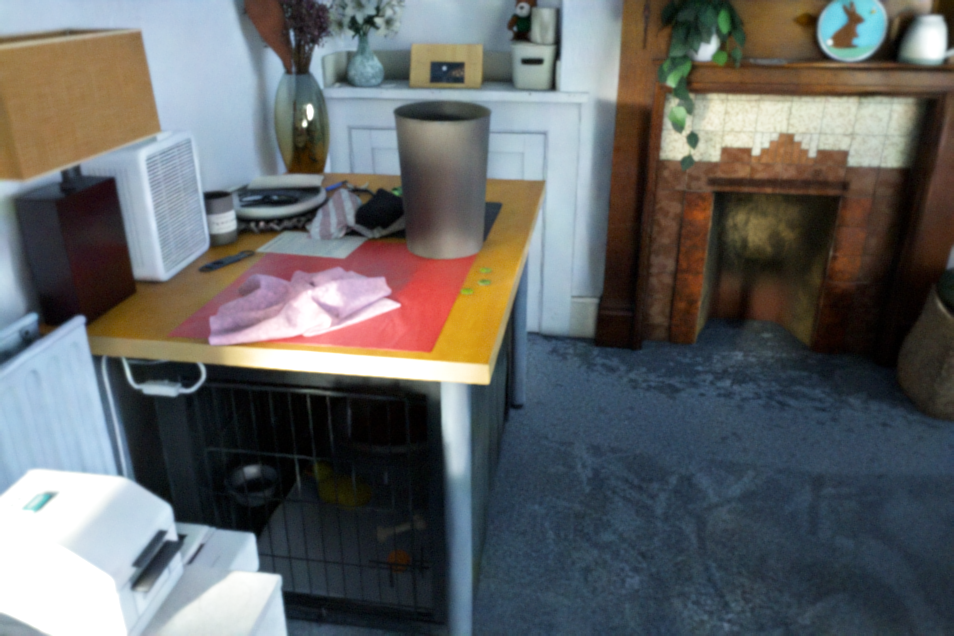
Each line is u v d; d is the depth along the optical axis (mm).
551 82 2723
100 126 1296
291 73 2176
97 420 1342
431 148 1535
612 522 2015
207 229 1722
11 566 816
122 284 1454
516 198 2121
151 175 1490
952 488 2143
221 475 1789
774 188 2700
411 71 2781
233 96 2119
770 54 2532
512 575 1839
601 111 2699
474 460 1630
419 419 2233
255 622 881
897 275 2674
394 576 1804
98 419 1344
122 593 822
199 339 1313
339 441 2090
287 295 1417
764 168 2678
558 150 2757
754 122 2624
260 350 1281
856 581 1818
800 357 2870
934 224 2601
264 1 2069
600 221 2855
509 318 2300
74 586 813
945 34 2391
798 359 2855
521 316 2397
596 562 1879
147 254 1517
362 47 2796
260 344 1294
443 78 2769
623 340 2926
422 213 1623
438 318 1387
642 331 2903
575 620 1711
